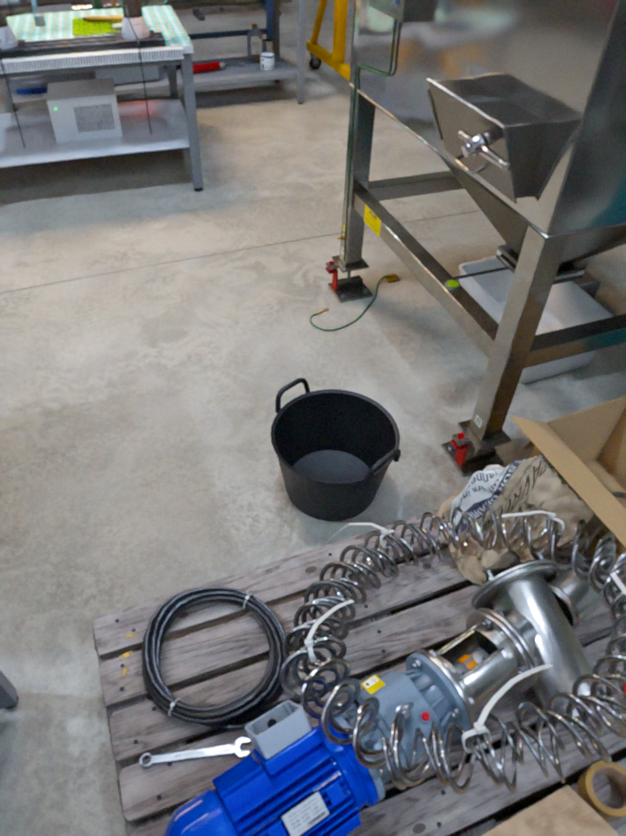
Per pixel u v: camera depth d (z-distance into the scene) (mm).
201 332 2415
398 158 3658
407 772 973
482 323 1737
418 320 2510
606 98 1171
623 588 1124
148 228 2983
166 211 3109
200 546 1731
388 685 1158
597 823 1058
